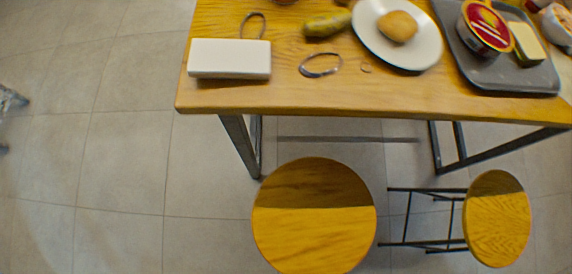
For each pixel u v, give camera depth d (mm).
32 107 1344
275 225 619
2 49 1486
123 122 1352
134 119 1361
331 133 1398
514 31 451
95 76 1433
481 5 435
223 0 455
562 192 1371
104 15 1593
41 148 1267
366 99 405
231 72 378
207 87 397
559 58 495
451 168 1212
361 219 632
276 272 1174
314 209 637
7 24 1574
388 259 1214
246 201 1269
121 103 1386
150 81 1437
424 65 413
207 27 433
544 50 470
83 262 1102
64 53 1482
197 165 1307
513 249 617
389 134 1416
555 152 1467
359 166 1352
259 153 1320
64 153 1272
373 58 431
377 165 1359
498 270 1200
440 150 1407
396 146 1398
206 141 1348
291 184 651
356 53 432
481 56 442
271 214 626
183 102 387
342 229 624
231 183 1291
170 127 1359
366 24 443
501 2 500
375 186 1325
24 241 1086
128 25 1565
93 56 1479
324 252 605
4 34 1538
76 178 1235
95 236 1152
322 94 403
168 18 1589
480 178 680
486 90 432
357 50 434
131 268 1123
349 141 1391
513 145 798
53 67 1444
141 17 1589
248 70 381
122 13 1599
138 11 1606
